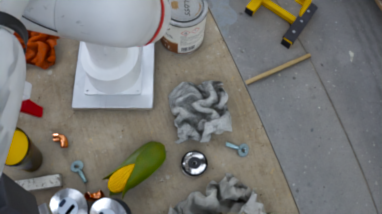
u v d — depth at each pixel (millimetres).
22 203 335
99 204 666
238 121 800
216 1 1834
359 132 1599
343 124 1611
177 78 832
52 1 352
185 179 748
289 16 1780
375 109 1647
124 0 357
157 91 819
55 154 755
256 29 1780
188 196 712
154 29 457
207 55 857
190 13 749
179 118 765
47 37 843
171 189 740
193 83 829
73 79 822
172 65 844
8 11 279
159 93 817
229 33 1764
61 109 794
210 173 755
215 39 875
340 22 1831
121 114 795
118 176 694
